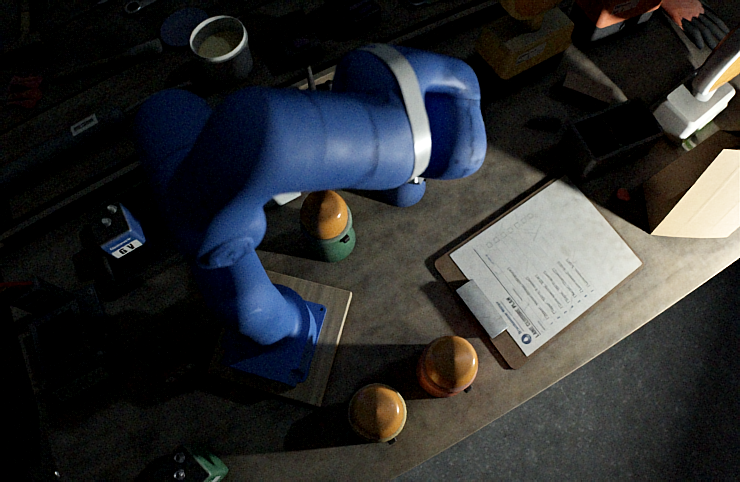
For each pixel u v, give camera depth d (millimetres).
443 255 878
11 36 1192
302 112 349
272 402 810
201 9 1180
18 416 1458
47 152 1000
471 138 483
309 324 757
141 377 830
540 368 810
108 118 1018
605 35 995
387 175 426
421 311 851
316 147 356
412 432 786
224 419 803
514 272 862
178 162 392
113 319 866
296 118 344
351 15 1087
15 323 869
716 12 1053
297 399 794
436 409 796
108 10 1199
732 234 872
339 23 1142
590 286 848
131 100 1096
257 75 1101
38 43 1132
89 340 800
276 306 619
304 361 770
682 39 1028
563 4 1067
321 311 835
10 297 751
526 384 803
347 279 874
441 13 1144
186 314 864
